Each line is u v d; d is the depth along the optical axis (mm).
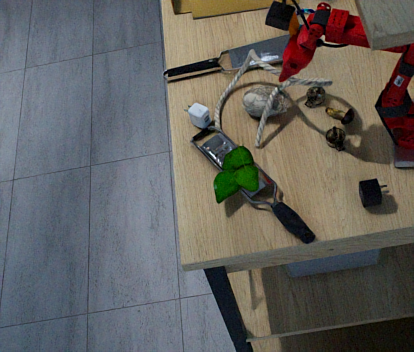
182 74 1463
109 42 2959
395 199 1203
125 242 2330
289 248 1189
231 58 1466
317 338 1895
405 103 1183
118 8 3086
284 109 1372
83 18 3089
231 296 1370
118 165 2539
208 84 1452
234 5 1564
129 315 2164
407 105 1190
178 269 2231
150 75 2791
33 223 2450
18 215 2485
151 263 2263
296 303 1581
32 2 3229
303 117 1351
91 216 2422
